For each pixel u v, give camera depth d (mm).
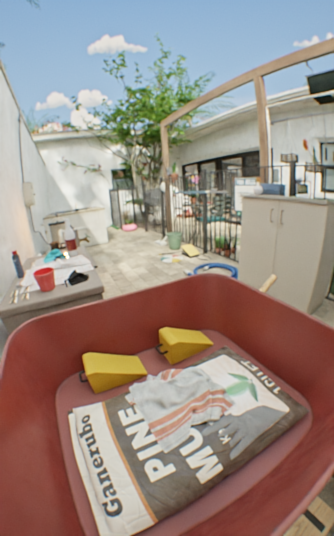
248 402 401
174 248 3242
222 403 395
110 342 636
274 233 1394
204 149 5461
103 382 515
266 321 576
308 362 437
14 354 407
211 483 245
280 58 1073
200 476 253
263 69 1283
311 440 264
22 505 125
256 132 3737
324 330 406
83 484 261
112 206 5974
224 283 740
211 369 523
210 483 245
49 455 278
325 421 294
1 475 139
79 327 584
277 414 362
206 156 5378
